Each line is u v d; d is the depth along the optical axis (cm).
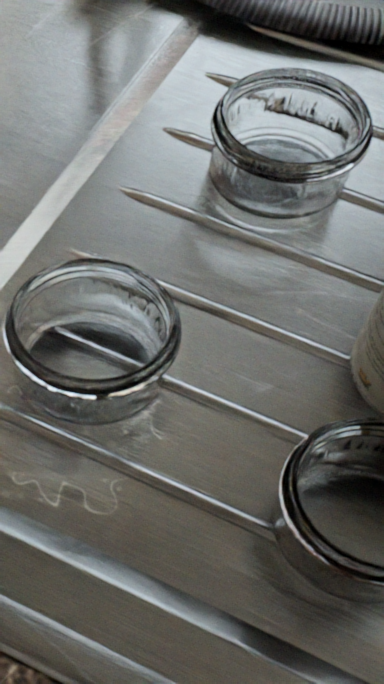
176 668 51.9
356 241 64.0
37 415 58.6
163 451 57.6
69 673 51.6
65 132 67.3
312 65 70.8
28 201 64.7
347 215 64.9
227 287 62.5
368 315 56.1
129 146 67.5
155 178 66.3
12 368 59.9
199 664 52.0
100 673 51.6
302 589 54.2
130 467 56.9
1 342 60.7
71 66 69.9
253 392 59.2
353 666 52.6
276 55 71.2
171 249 63.7
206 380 59.6
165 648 52.3
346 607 53.8
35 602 53.3
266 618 53.6
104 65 70.0
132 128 68.2
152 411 58.7
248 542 55.3
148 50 70.6
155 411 58.7
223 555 55.0
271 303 62.0
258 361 60.2
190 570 54.6
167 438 57.9
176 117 68.6
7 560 54.2
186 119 68.5
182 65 70.8
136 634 52.6
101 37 71.2
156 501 56.3
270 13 70.4
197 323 61.3
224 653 52.2
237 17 72.9
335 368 60.0
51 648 52.1
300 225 64.6
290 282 62.6
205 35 72.1
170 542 55.3
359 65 70.8
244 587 54.2
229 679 51.7
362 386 57.0
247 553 55.0
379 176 66.4
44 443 57.8
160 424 58.3
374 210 65.1
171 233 64.3
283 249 63.4
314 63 70.8
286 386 59.4
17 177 65.5
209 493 56.5
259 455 57.5
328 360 60.1
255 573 54.6
